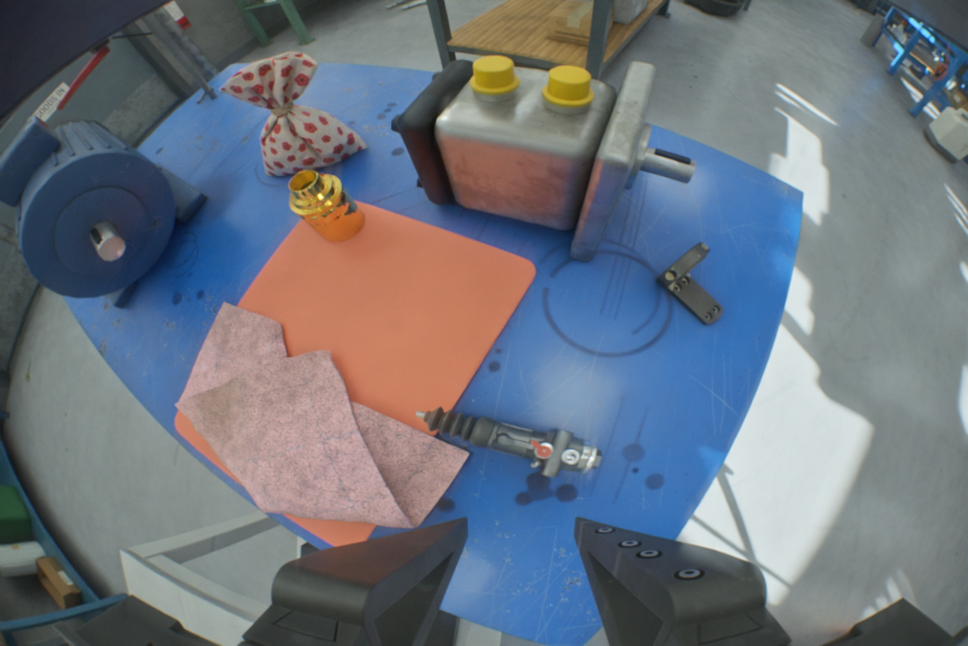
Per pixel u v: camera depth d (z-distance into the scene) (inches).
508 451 8.51
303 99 14.11
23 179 5.34
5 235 9.89
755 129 47.92
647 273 10.28
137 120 58.09
